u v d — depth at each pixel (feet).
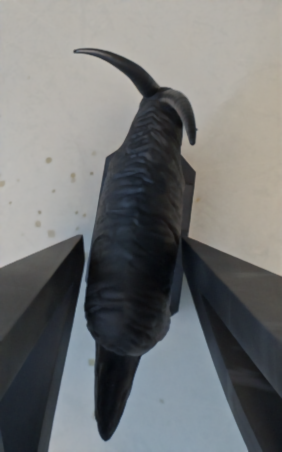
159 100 0.422
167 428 0.510
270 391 0.296
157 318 0.360
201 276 0.354
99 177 0.619
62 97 0.672
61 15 0.716
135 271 0.360
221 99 0.600
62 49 0.697
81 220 0.609
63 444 0.536
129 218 0.374
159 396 0.520
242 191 0.559
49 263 0.355
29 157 0.660
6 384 0.236
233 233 0.547
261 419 0.285
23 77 0.704
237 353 0.317
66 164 0.639
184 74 0.626
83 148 0.638
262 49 0.603
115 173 0.407
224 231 0.551
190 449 0.500
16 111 0.689
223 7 0.638
